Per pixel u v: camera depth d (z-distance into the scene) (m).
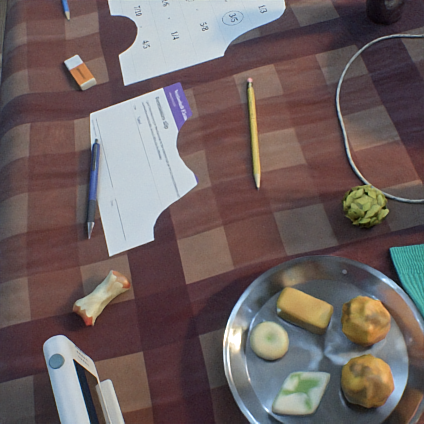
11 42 0.772
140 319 0.516
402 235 0.514
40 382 0.491
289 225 0.540
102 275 0.549
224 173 0.589
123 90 0.690
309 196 0.555
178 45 0.717
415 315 0.453
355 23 0.679
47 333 0.516
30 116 0.671
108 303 0.531
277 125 0.613
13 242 0.578
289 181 0.569
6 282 0.555
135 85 0.691
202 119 0.636
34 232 0.580
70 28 0.776
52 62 0.734
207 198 0.575
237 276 0.521
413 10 0.674
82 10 0.798
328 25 0.684
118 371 0.492
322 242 0.525
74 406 0.392
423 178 0.543
